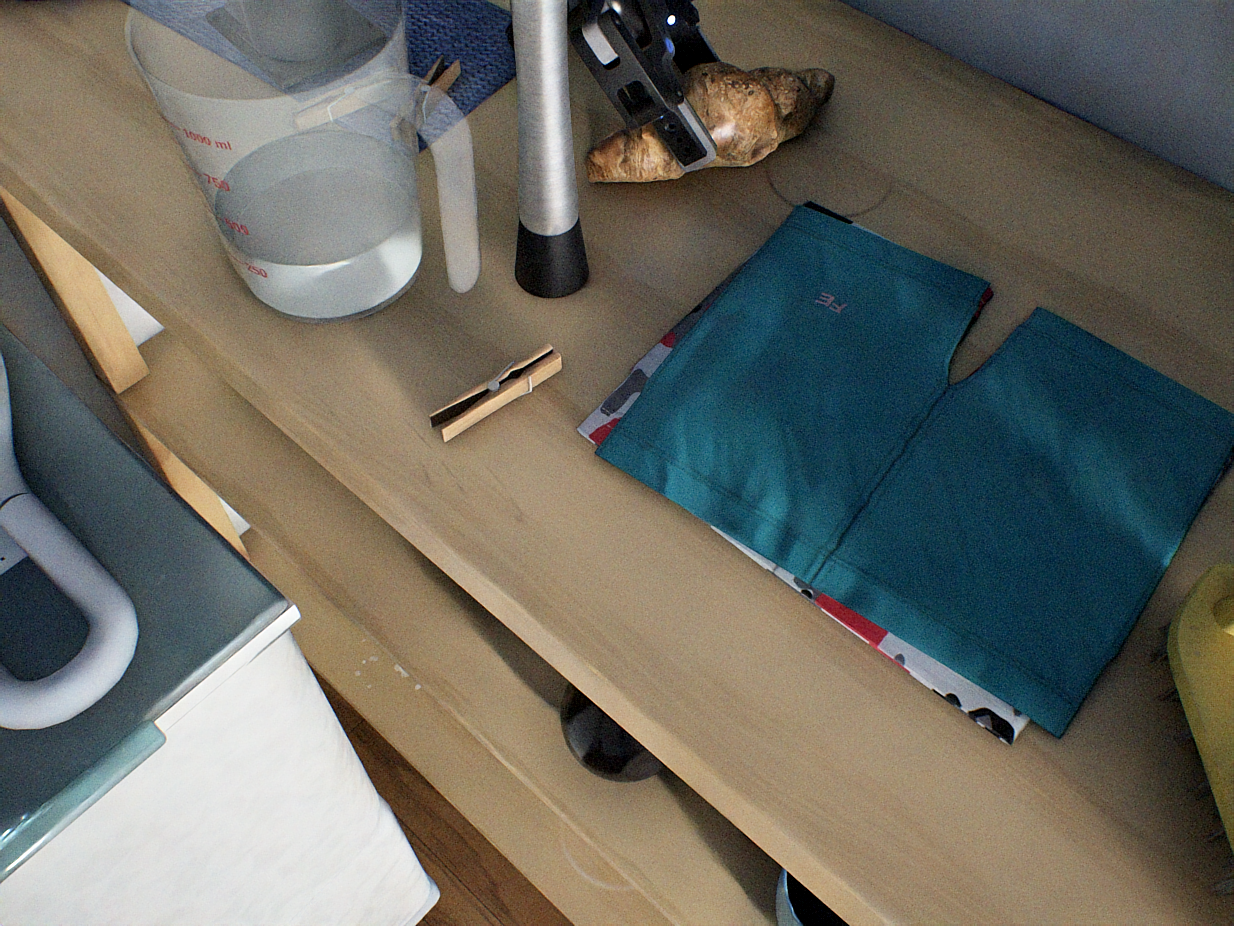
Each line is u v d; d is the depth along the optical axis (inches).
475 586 19.54
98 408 43.70
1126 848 16.34
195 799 25.31
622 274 22.95
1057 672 17.69
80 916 24.37
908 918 15.74
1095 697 17.70
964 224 23.93
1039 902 15.89
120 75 26.54
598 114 25.92
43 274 36.83
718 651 18.08
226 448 40.47
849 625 18.19
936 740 17.26
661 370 21.17
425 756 49.17
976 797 16.75
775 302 22.24
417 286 22.68
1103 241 23.68
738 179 24.68
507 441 20.46
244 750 25.76
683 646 18.13
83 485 25.40
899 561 18.81
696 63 25.23
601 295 22.60
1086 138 25.63
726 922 31.27
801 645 18.16
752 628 18.33
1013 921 15.74
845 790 16.79
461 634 36.30
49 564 22.64
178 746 23.42
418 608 36.83
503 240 23.48
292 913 34.21
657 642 18.16
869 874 16.08
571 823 32.91
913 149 25.34
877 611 18.26
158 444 45.09
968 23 26.65
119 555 24.36
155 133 25.34
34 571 29.60
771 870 32.11
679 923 31.28
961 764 17.04
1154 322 22.36
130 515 24.95
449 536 19.27
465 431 20.58
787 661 18.00
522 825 47.47
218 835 27.25
